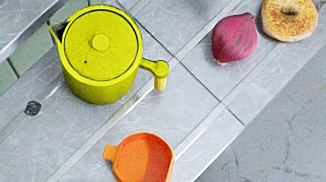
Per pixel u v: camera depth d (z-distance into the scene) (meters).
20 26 0.925
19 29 0.924
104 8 0.890
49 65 1.025
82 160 0.996
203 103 1.031
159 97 1.027
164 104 1.025
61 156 0.995
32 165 0.988
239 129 1.026
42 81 1.018
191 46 1.047
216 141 1.019
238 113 1.031
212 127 1.023
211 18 1.063
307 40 1.068
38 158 0.992
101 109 1.016
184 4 1.065
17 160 0.988
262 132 1.845
